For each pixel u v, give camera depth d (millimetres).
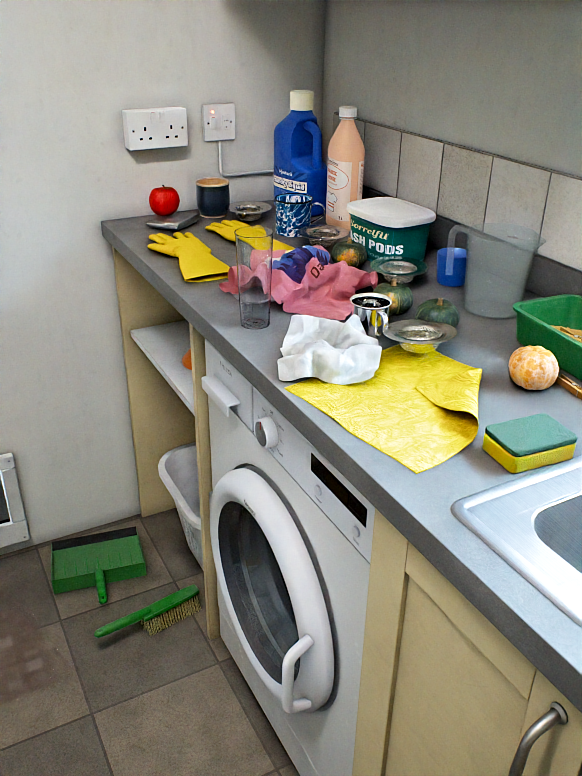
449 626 828
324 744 1301
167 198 1718
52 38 1562
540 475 855
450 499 820
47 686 1671
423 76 1548
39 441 1961
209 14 1691
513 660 723
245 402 1271
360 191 1681
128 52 1645
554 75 1250
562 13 1208
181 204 1860
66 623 1838
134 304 1894
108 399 2004
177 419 2113
